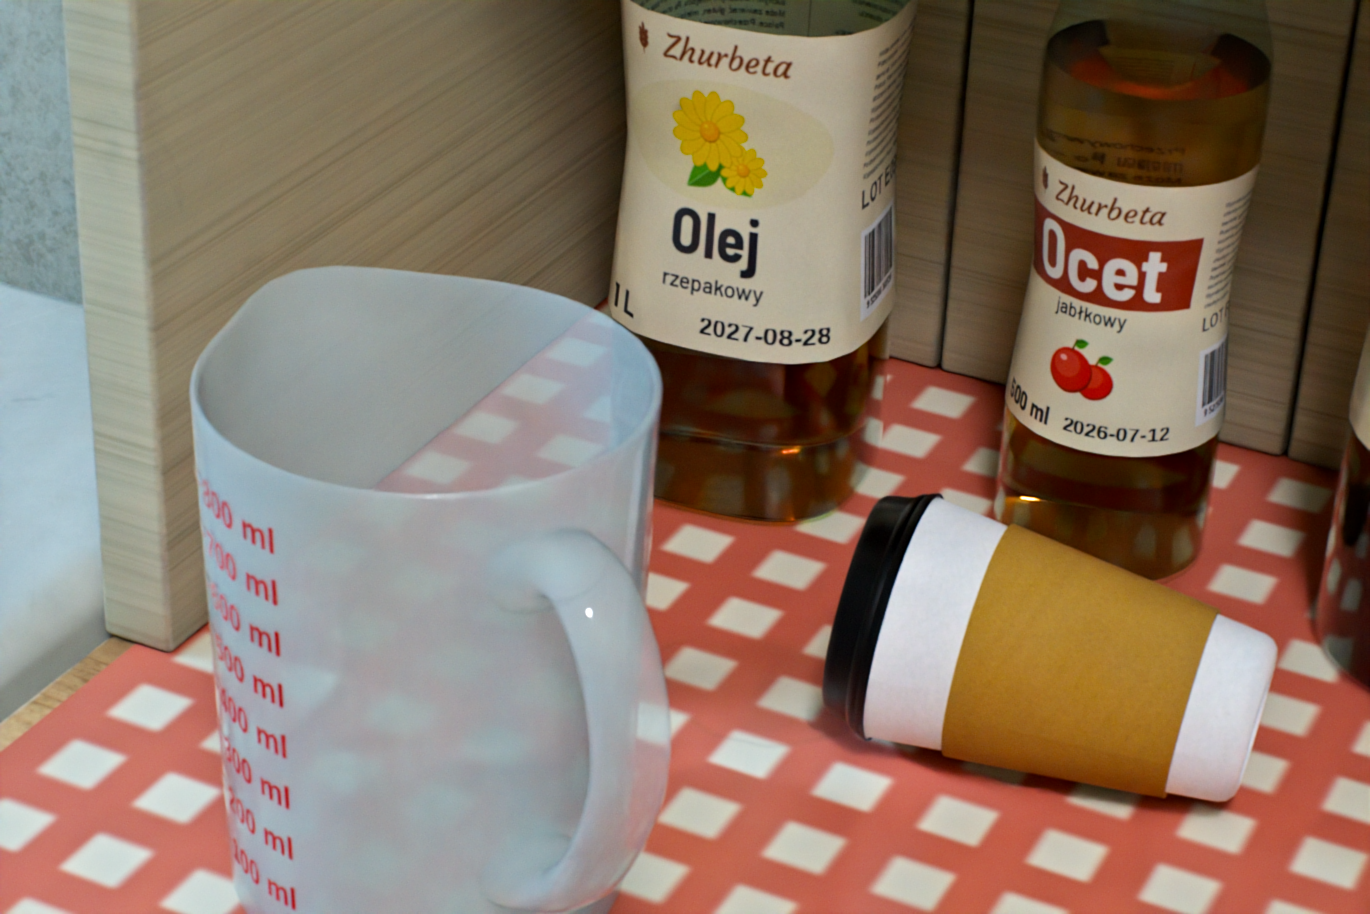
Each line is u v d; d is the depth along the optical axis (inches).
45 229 44.90
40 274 45.36
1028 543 28.99
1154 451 31.85
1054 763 28.72
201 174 29.14
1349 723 30.75
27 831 28.24
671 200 32.17
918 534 28.83
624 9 31.63
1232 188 30.60
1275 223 34.36
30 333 38.14
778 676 31.10
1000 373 36.95
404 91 32.43
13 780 28.95
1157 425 31.72
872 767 29.72
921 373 37.31
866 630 28.55
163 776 29.11
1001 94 35.25
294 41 30.09
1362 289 34.22
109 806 28.64
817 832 28.72
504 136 34.89
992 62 35.12
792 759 29.79
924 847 28.58
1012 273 36.25
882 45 31.29
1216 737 28.13
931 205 36.35
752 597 32.46
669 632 31.77
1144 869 28.41
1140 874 28.34
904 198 36.48
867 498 34.48
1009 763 29.00
